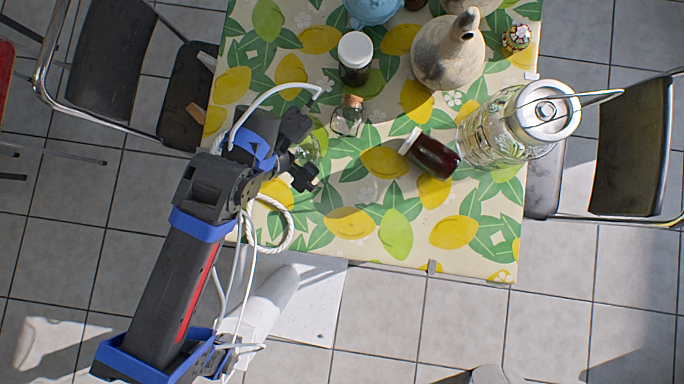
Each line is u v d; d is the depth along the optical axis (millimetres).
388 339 1391
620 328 1390
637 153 727
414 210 698
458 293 1408
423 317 1399
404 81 726
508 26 738
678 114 1480
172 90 1034
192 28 1534
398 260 688
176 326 329
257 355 1388
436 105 720
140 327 324
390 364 1381
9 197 1460
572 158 1463
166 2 1547
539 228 1433
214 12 1541
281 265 1412
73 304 1413
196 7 1544
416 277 1416
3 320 1408
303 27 740
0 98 1044
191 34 1531
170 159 1473
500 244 690
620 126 780
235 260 477
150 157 1475
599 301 1402
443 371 1377
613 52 1510
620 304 1400
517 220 695
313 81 728
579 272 1414
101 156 1476
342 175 707
